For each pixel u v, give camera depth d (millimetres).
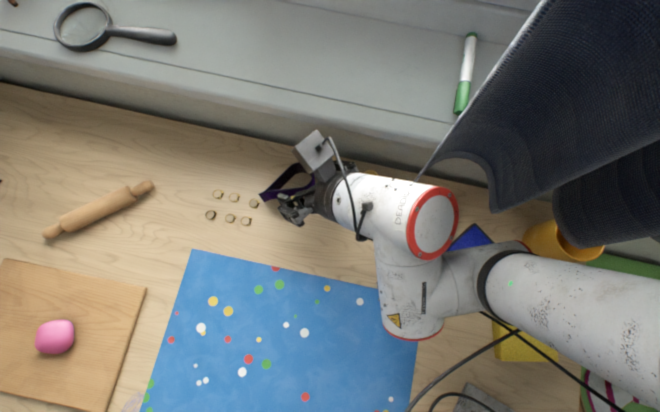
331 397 530
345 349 548
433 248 352
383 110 483
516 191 359
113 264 582
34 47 504
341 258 587
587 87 254
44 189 615
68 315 550
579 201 376
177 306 563
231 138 643
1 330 543
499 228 602
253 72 495
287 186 620
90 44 491
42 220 601
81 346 538
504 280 320
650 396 180
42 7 522
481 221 605
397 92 488
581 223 378
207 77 493
